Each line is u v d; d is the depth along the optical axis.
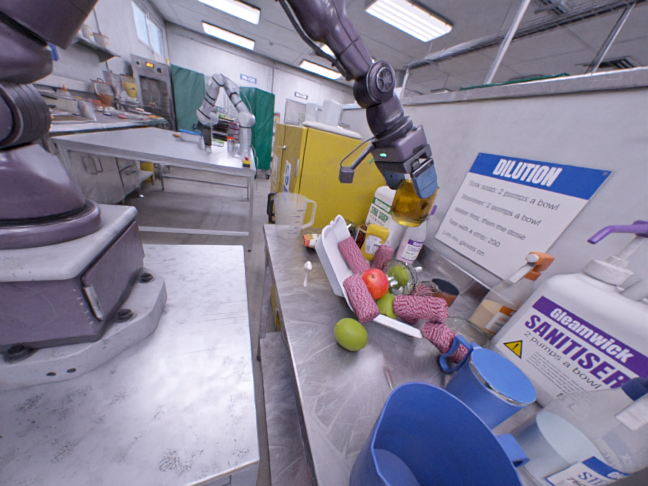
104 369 0.311
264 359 1.068
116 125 2.214
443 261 0.761
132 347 0.345
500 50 1.835
